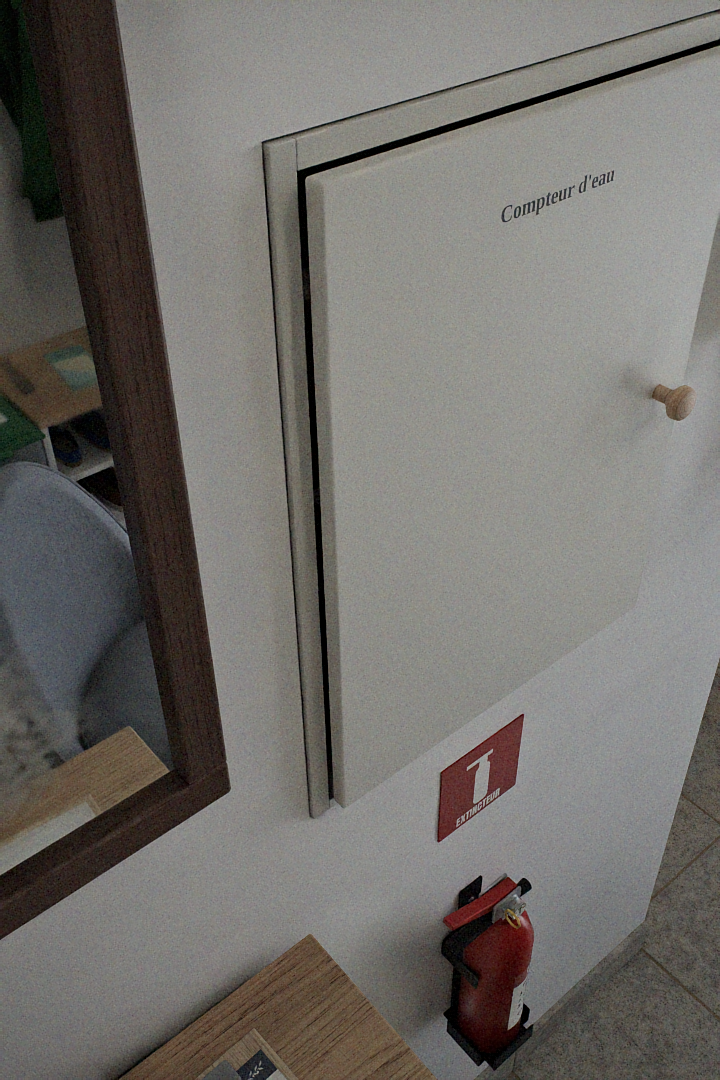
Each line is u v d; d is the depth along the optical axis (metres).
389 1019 1.318
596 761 1.349
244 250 0.597
